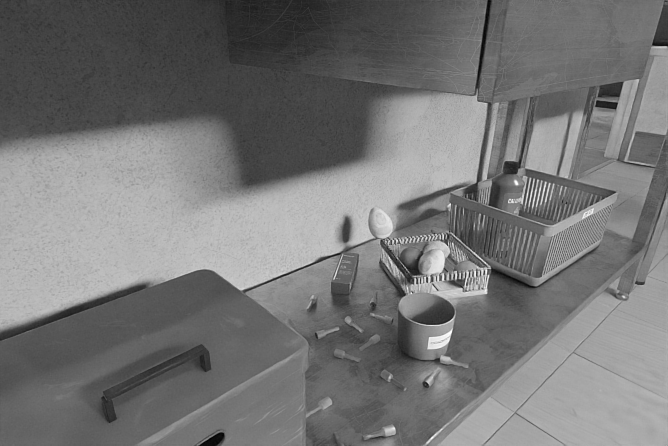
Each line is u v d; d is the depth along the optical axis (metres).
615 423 0.956
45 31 0.675
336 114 1.117
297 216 1.137
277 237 1.114
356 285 1.076
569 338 1.220
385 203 1.363
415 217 1.495
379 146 1.263
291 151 1.059
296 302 1.005
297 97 1.022
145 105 0.805
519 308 0.998
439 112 1.402
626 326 1.274
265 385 0.525
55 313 0.813
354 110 1.154
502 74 0.440
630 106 2.804
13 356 0.539
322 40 0.611
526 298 1.036
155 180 0.860
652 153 2.761
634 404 1.006
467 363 0.831
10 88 0.668
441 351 0.834
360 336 0.898
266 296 1.025
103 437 0.435
